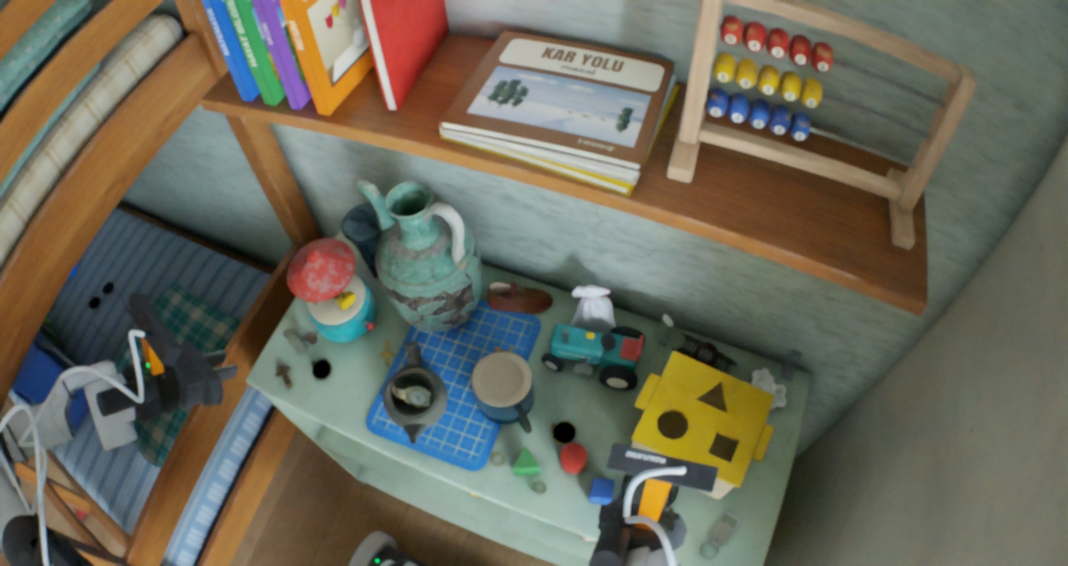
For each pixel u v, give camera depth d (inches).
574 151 21.53
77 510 60.42
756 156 22.58
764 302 35.91
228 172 50.49
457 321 39.74
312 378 40.89
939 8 15.78
